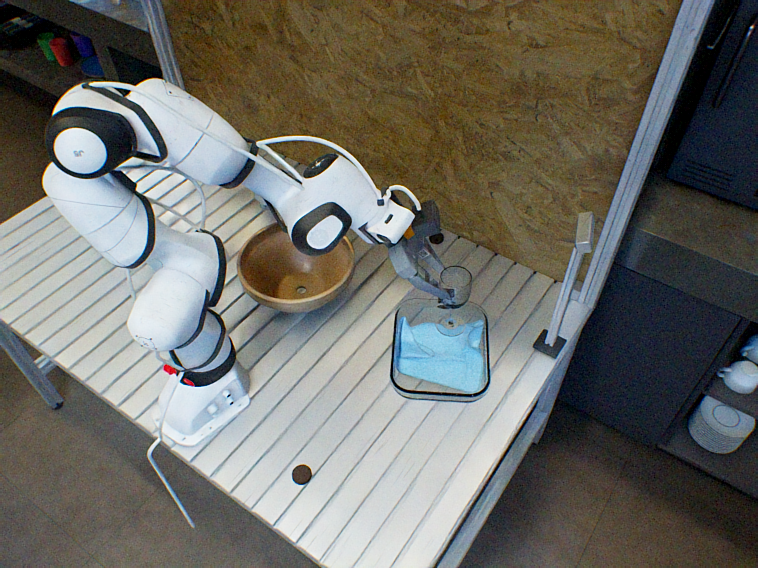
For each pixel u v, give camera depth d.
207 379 1.292
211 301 1.189
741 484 1.893
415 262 1.191
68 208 0.997
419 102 1.519
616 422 2.009
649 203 1.525
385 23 1.431
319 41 1.586
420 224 1.150
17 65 2.871
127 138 0.929
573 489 2.009
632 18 1.111
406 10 1.375
